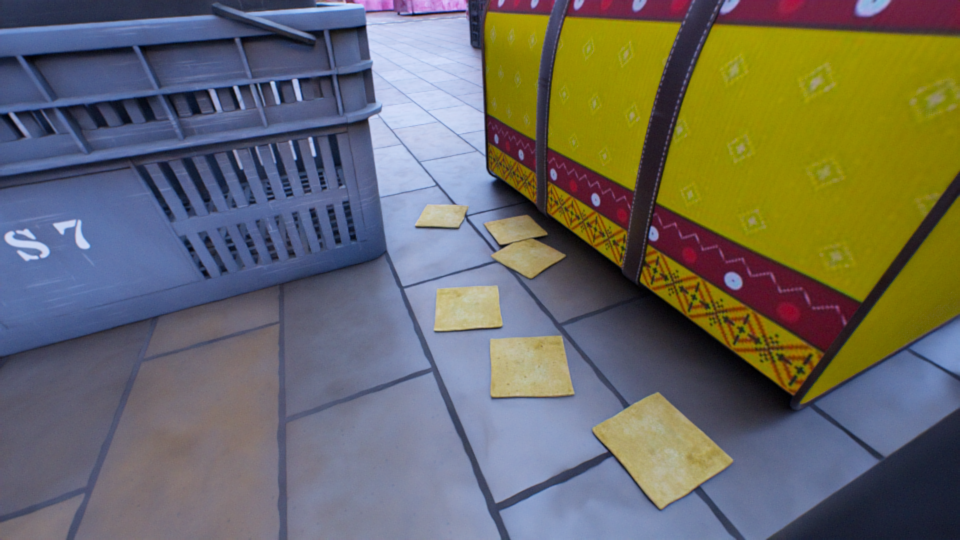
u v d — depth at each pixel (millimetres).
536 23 418
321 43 320
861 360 277
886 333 257
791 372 267
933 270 220
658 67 292
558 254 454
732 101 248
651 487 241
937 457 83
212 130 325
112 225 337
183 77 298
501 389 306
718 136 261
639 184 334
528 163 508
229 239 516
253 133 326
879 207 199
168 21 270
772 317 267
